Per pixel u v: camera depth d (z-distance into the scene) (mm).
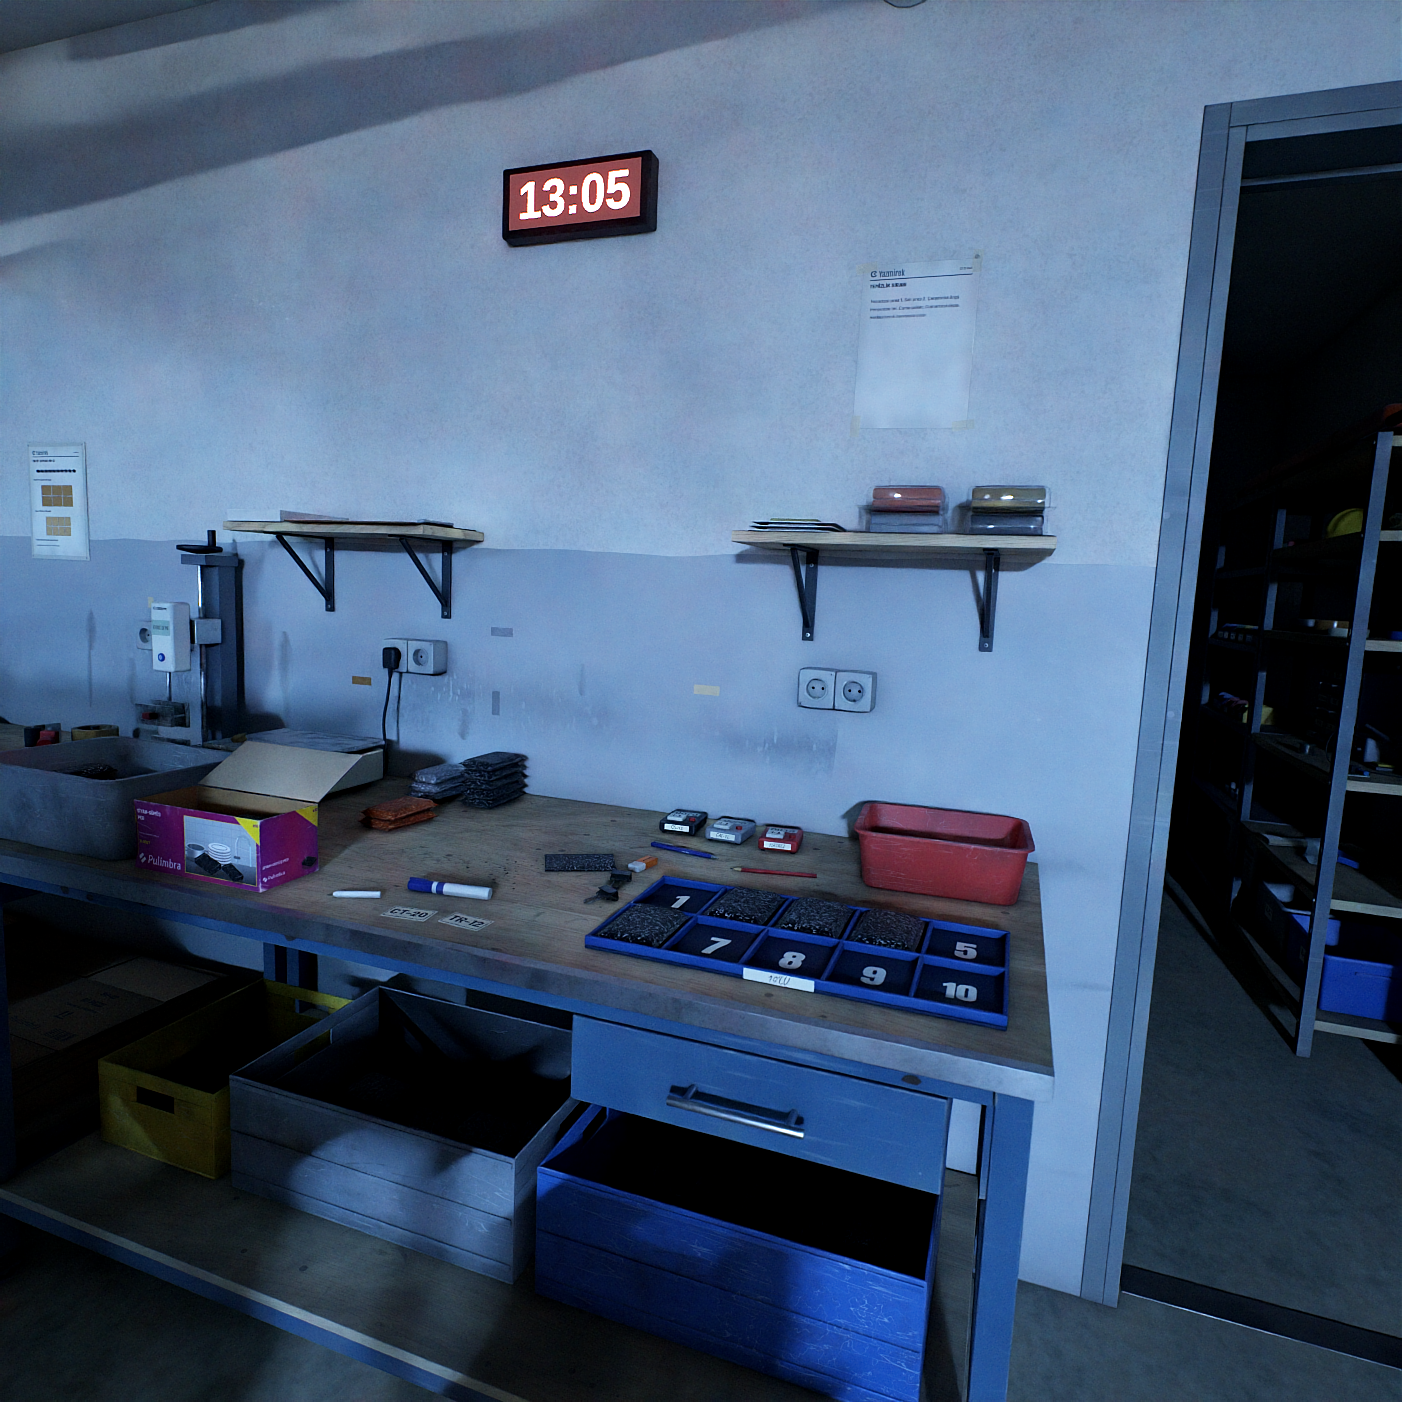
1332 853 2585
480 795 1859
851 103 1629
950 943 1229
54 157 2325
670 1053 1093
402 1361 1297
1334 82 1381
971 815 1589
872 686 1671
